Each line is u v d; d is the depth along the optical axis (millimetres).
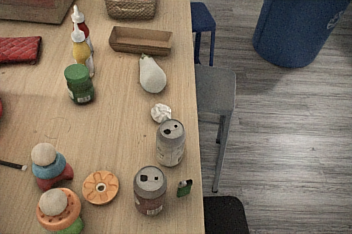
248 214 1568
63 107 784
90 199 606
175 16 1119
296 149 1874
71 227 559
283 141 1907
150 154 709
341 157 1860
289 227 1539
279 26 2178
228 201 921
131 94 835
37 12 974
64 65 892
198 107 1178
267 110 2077
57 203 495
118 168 678
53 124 745
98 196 608
